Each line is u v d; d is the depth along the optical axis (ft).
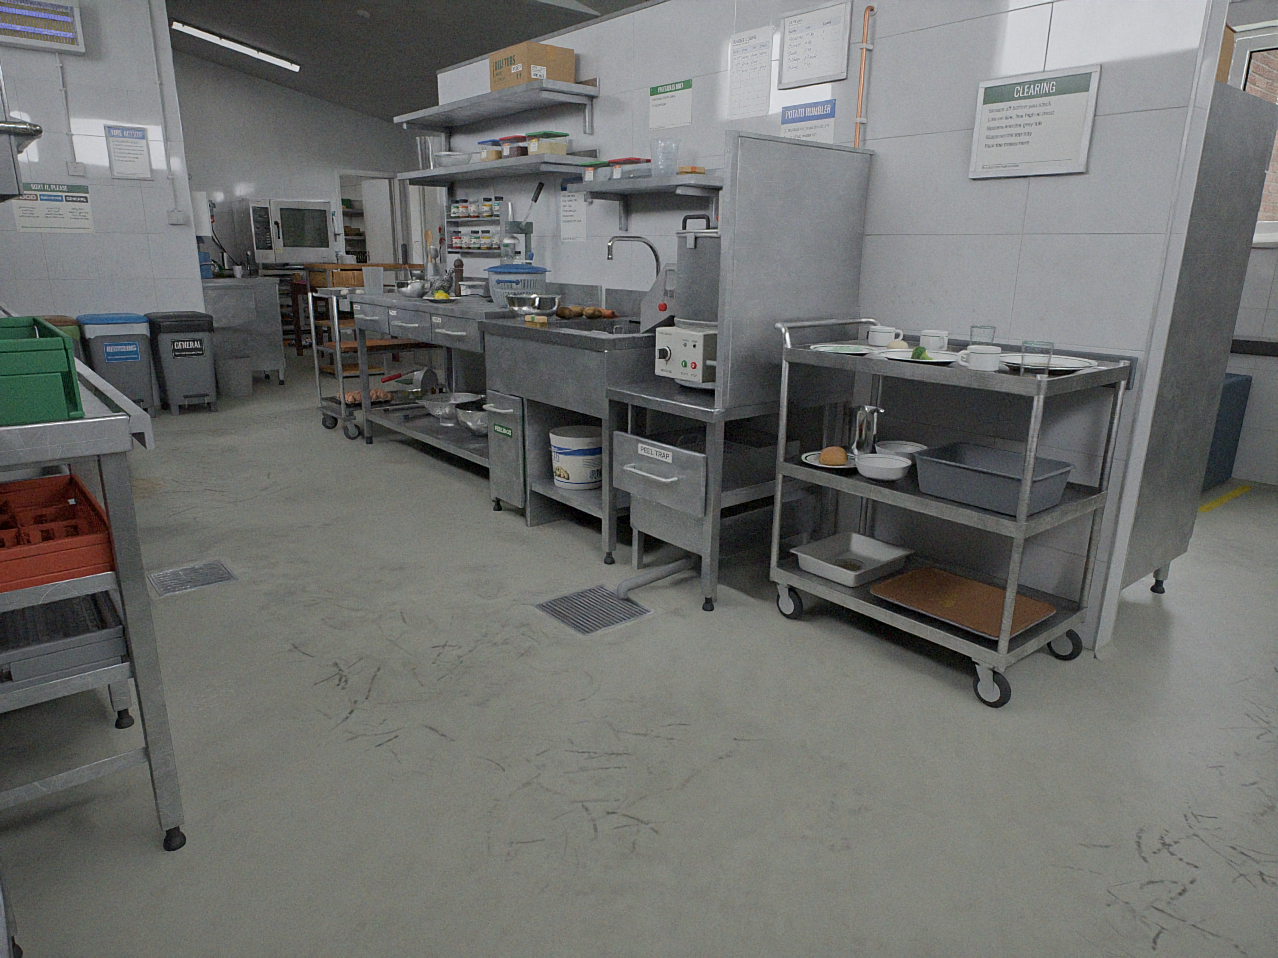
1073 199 7.524
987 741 6.667
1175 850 5.472
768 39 9.811
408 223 37.279
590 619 8.829
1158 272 7.098
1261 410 14.008
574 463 10.978
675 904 4.959
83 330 17.423
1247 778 6.241
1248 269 13.827
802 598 9.367
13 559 4.575
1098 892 5.101
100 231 18.121
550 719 6.887
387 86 30.471
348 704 7.068
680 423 12.136
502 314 12.002
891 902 4.998
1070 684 7.573
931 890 5.097
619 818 5.701
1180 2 6.668
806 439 10.367
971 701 7.260
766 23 9.803
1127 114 7.085
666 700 7.204
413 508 12.380
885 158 8.900
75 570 4.778
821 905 4.967
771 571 8.783
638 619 8.793
